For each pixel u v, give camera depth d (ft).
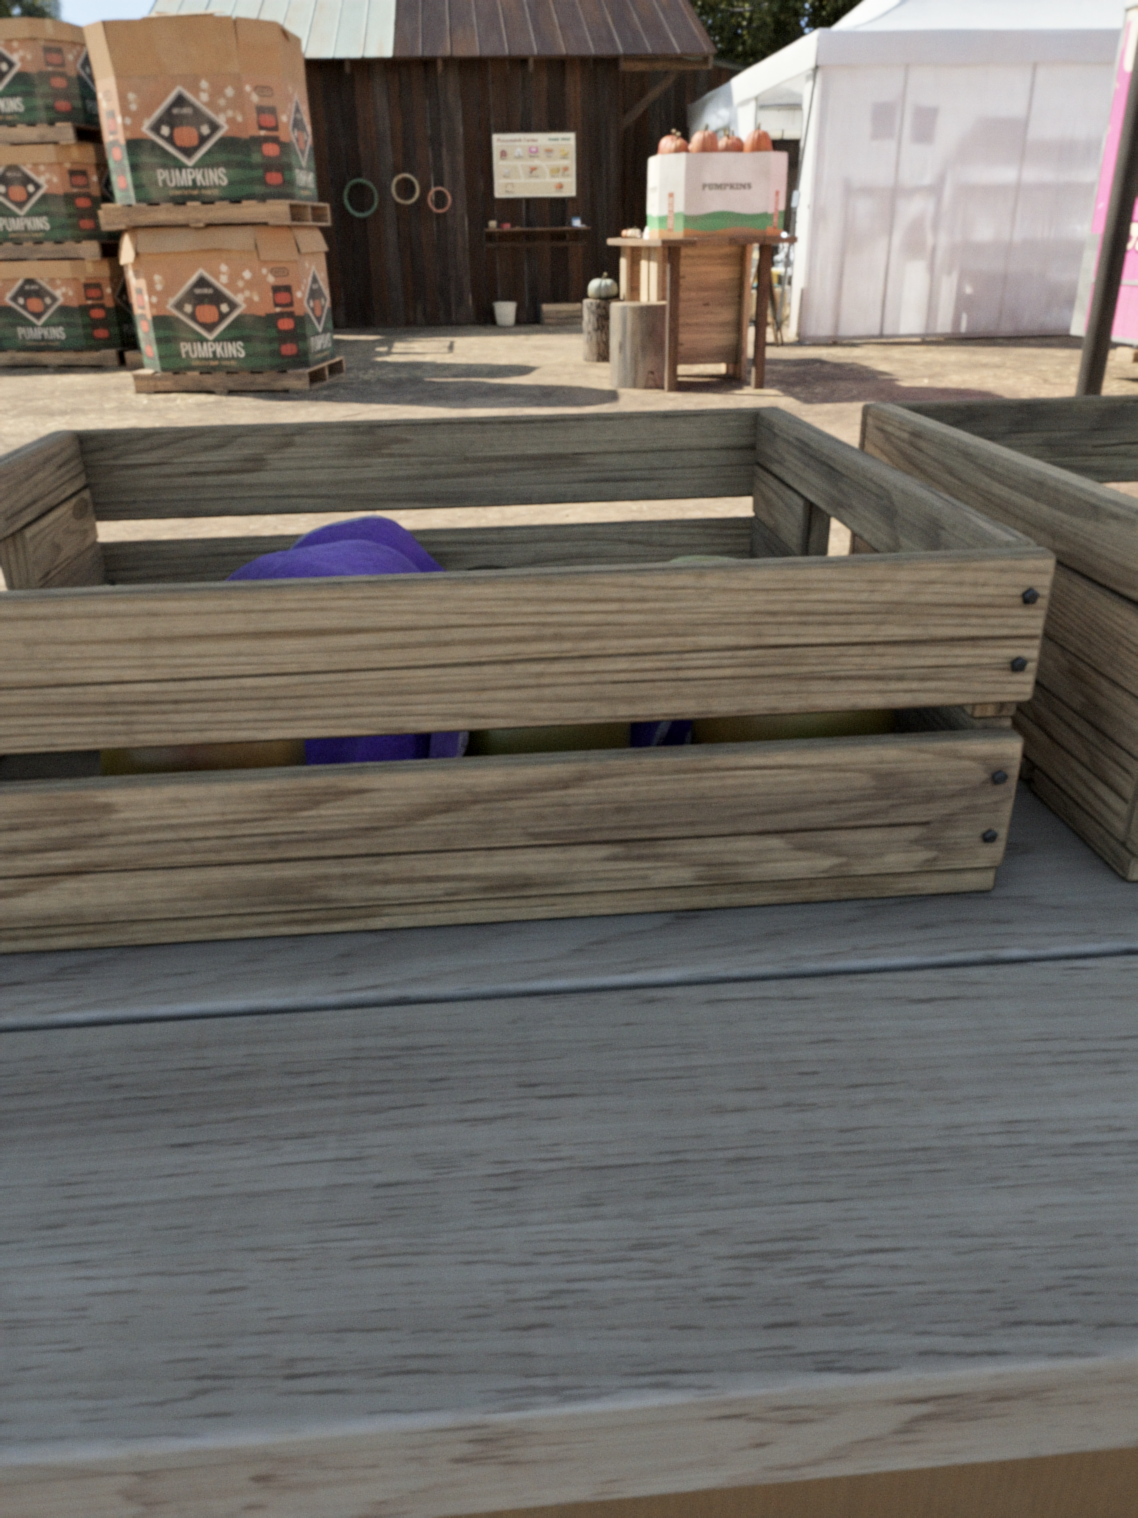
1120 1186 0.922
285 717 1.146
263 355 24.228
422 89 38.988
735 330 24.734
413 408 21.832
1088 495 1.387
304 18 40.401
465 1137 0.987
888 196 31.236
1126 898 1.315
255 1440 0.746
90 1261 0.874
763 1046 1.089
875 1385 0.775
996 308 32.790
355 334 39.493
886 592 1.143
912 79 30.044
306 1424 0.751
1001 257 32.195
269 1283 0.852
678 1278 0.849
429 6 41.641
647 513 13.197
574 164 40.286
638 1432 0.774
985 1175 0.935
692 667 1.161
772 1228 0.890
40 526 1.825
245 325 23.990
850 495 1.614
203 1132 0.999
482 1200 0.922
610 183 40.750
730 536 2.216
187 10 40.850
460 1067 1.070
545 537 2.185
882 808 1.255
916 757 1.230
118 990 1.192
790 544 1.935
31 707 1.119
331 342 26.304
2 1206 0.926
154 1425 0.751
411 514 13.398
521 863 1.245
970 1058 1.067
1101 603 1.362
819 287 32.126
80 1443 0.742
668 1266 0.859
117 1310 0.833
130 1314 0.830
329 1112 1.018
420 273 41.512
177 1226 0.903
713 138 21.193
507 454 2.110
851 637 1.162
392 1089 1.044
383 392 24.230
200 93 22.203
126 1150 0.981
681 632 1.143
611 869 1.259
